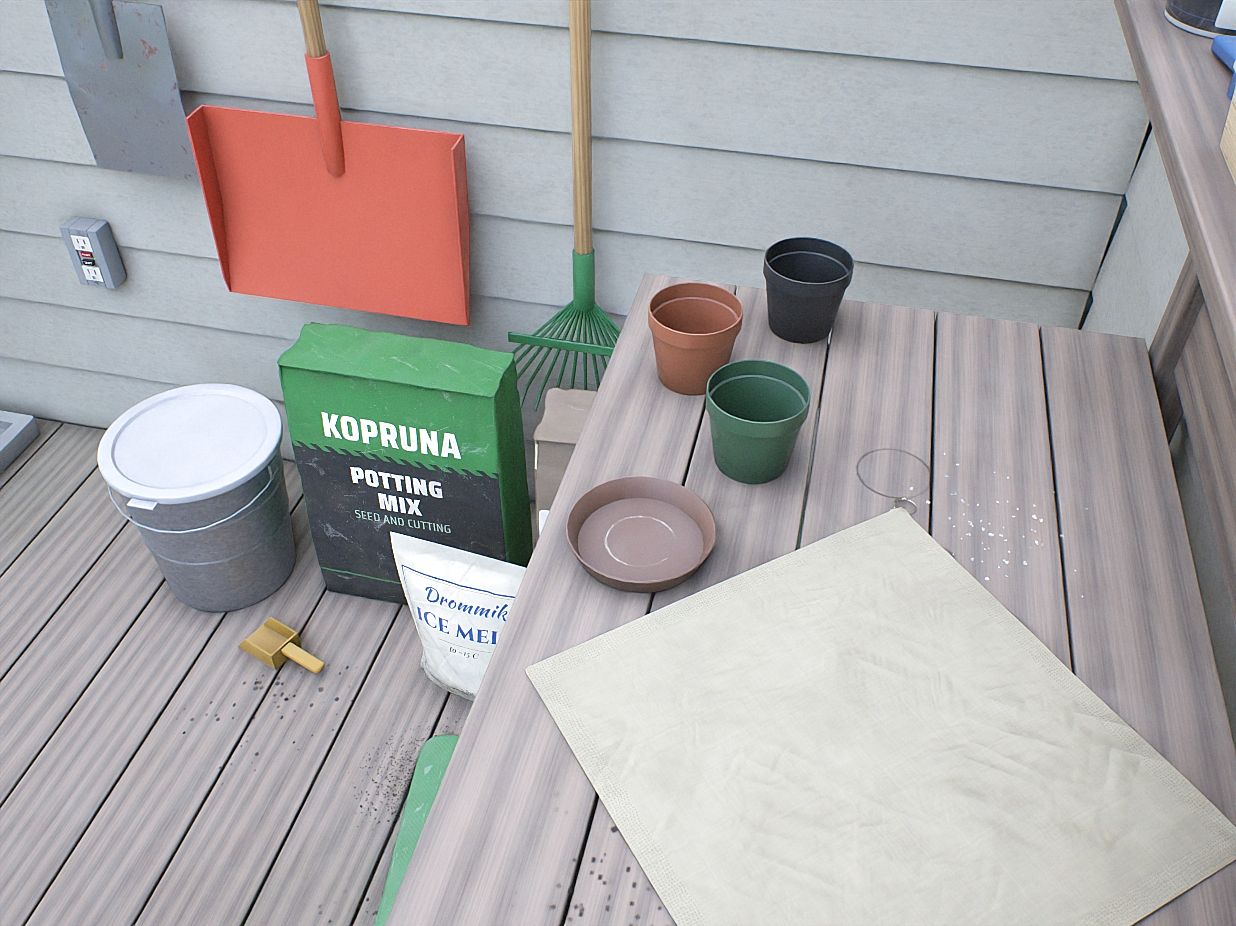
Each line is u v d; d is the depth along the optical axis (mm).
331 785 1654
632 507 883
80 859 1562
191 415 1829
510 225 1731
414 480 1702
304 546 2024
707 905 639
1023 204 1518
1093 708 744
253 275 1802
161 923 1494
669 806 686
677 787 696
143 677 1800
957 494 904
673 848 665
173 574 1845
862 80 1457
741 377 922
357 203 1702
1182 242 1209
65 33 1616
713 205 1623
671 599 816
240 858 1565
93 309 2051
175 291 1979
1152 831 675
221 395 1870
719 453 906
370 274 1755
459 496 1703
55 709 1752
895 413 982
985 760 712
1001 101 1434
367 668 1818
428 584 1630
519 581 1580
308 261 1769
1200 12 775
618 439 952
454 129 1643
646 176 1619
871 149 1511
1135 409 989
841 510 888
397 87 1614
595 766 707
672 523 870
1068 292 1590
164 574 1882
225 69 1659
